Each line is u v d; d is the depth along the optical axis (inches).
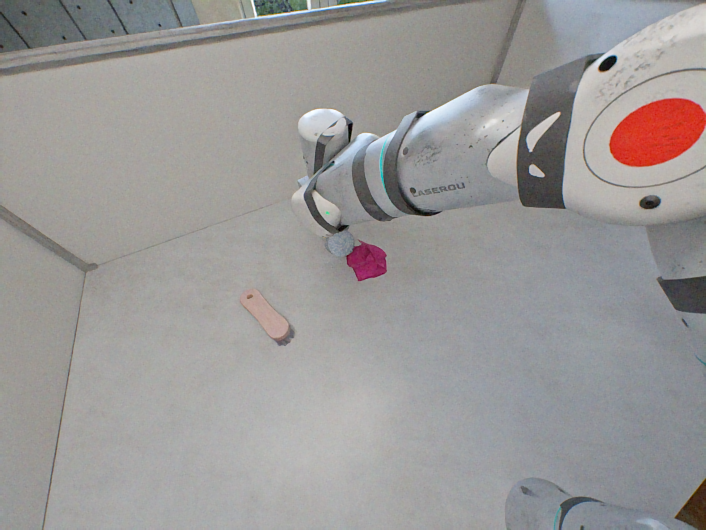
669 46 4.28
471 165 7.90
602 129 5.20
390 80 37.18
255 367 25.70
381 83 36.84
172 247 36.86
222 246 36.55
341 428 22.14
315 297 30.55
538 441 20.98
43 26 29.58
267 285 31.95
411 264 33.04
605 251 33.00
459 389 23.65
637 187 5.12
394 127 43.30
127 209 32.26
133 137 27.64
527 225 36.55
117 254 35.59
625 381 23.47
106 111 25.26
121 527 18.86
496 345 26.04
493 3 36.62
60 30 30.31
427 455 20.72
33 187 26.55
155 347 27.48
